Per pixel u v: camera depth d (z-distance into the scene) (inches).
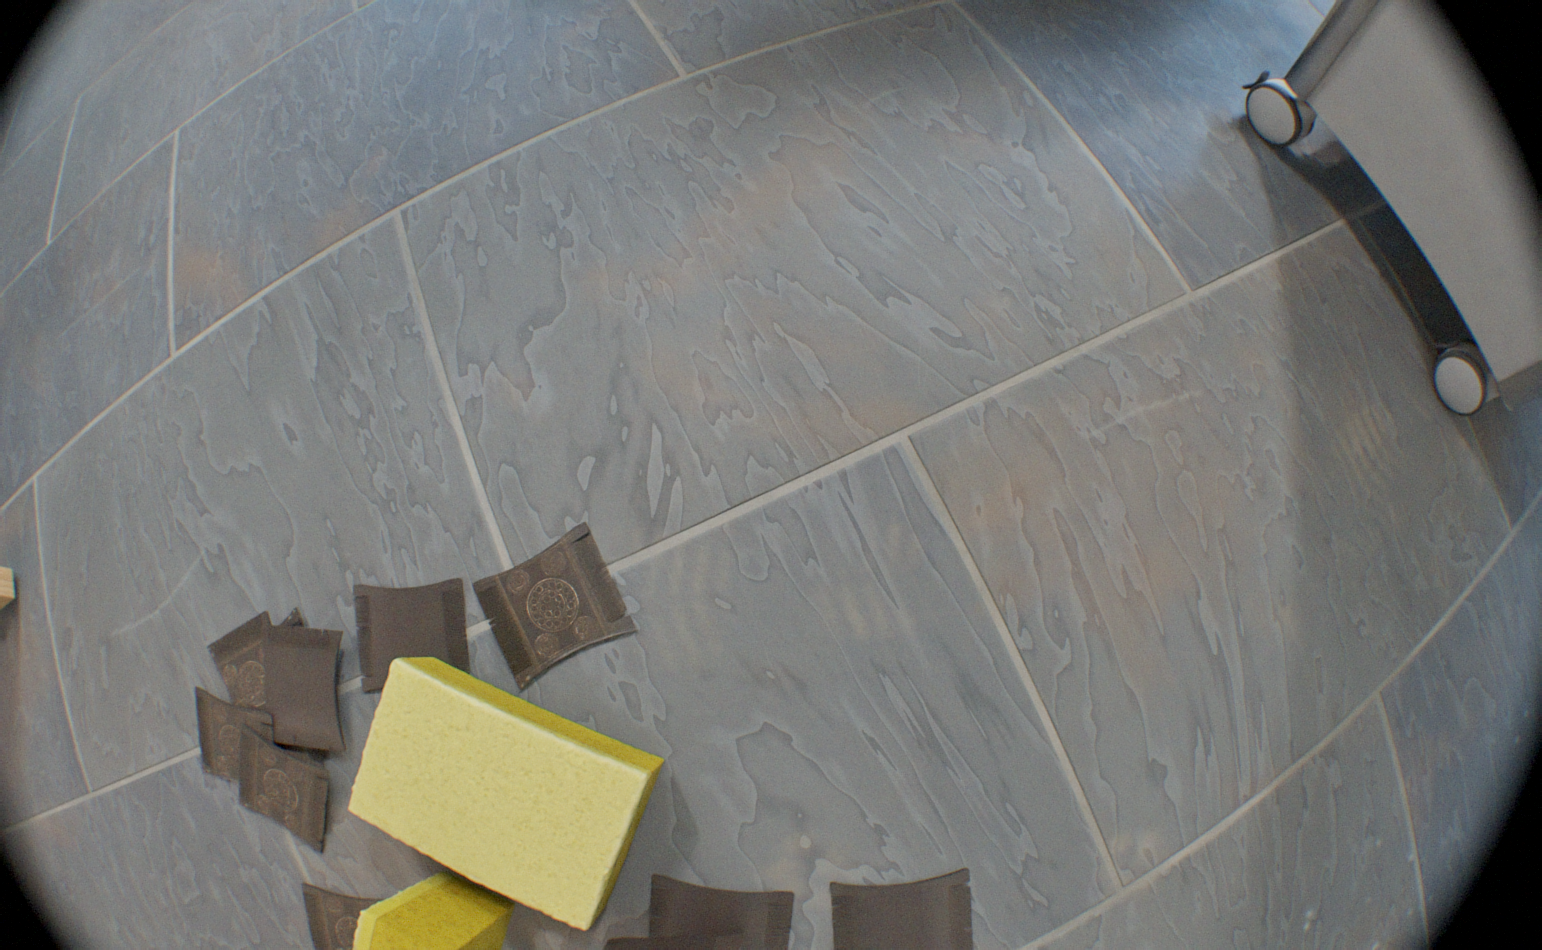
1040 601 19.78
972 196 22.99
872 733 19.29
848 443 21.24
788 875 18.44
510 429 22.00
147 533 22.20
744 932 17.92
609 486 21.37
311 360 23.24
